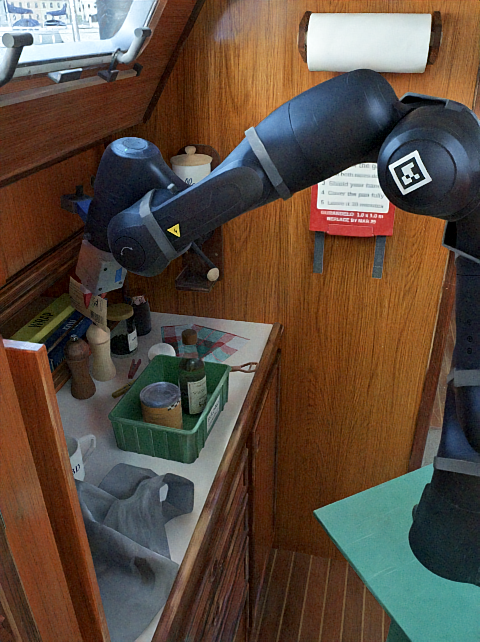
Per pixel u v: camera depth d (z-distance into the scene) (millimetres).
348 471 1683
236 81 1226
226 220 707
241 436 1055
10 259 1062
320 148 652
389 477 1657
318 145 650
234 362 1336
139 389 1137
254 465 1248
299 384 1574
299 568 1856
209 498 904
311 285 1419
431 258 1311
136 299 1396
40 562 454
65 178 1223
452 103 603
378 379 1504
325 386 1556
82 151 1204
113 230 755
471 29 1072
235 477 1075
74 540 501
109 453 1059
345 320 1444
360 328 1444
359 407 1562
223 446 1073
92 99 975
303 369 1546
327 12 1119
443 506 827
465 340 690
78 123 982
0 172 823
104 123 1101
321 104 636
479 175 571
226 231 1404
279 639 1637
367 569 877
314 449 1674
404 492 1021
